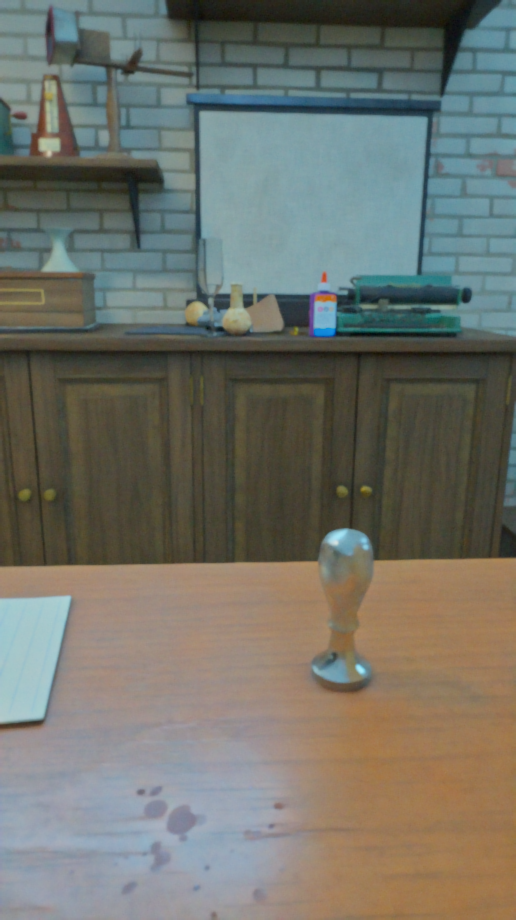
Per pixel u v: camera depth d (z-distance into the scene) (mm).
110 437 1549
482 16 1761
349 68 1865
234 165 1815
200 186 1823
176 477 1583
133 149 1884
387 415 1584
